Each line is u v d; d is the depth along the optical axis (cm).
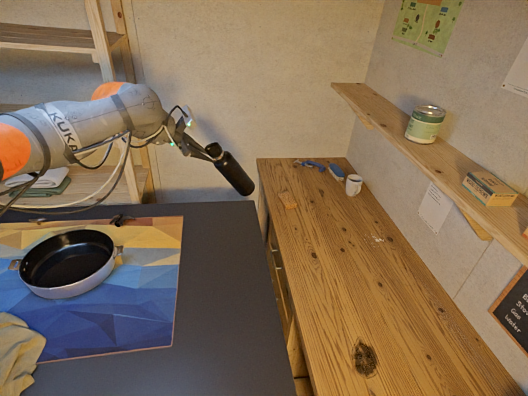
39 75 160.9
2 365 89.9
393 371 97.9
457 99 116.8
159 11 151.8
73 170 185.6
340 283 124.2
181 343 99.1
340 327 108.6
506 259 99.7
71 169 186.3
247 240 138.8
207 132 189.8
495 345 105.1
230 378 91.7
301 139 201.4
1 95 164.1
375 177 175.6
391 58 157.7
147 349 97.0
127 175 154.9
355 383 94.2
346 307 115.4
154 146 190.4
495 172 102.3
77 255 125.1
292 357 150.3
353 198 173.5
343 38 170.1
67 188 170.8
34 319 103.1
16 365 91.4
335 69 178.9
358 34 170.0
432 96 129.5
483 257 107.7
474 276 111.7
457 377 98.1
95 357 94.4
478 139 108.2
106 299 110.2
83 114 71.7
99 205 162.8
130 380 89.8
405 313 115.1
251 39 164.0
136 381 89.7
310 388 160.2
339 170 188.9
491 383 97.7
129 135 78.4
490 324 106.5
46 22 149.0
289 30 164.1
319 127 198.3
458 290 119.1
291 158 207.2
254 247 135.5
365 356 100.9
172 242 134.5
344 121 198.3
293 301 116.3
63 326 101.6
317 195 173.6
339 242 143.6
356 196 175.3
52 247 124.5
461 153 114.3
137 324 103.3
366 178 185.9
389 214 162.8
